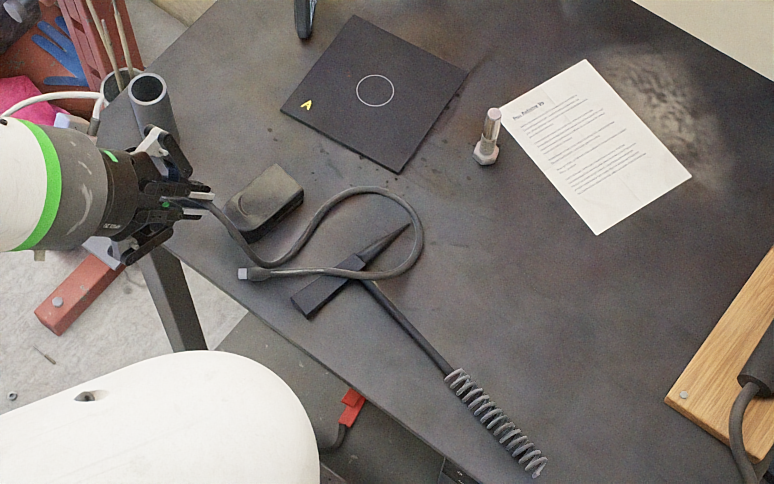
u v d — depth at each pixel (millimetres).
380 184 1168
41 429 402
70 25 1571
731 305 1089
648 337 1093
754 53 1324
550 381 1075
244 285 1119
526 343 1091
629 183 1165
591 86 1217
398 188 1166
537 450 1024
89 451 392
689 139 1189
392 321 1102
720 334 1075
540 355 1086
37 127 854
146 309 2033
